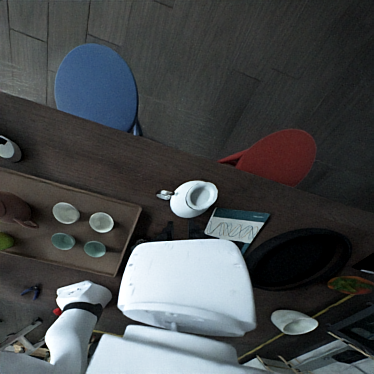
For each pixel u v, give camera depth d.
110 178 0.314
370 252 0.385
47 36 0.612
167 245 0.127
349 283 0.398
